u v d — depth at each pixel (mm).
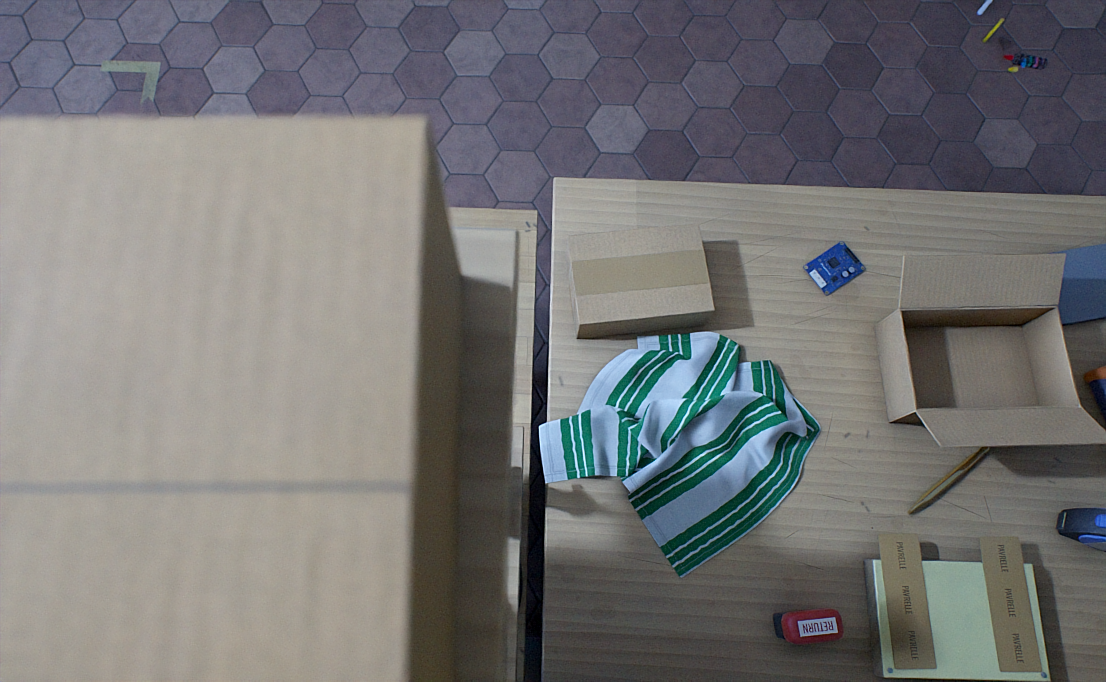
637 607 889
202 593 135
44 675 130
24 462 140
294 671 131
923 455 946
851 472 939
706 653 877
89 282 150
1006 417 878
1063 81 2170
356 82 2119
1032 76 2173
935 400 962
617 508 920
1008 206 1046
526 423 1048
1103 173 2090
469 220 1131
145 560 136
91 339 147
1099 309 993
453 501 215
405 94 2115
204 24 2163
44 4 2170
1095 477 943
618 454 930
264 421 143
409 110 2098
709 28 2195
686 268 944
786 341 984
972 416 880
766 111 2121
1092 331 997
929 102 2145
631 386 956
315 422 144
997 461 946
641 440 913
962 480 939
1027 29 2218
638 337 980
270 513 139
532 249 1120
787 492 928
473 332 244
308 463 141
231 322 149
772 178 2063
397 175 158
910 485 936
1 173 157
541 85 2129
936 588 875
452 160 2057
